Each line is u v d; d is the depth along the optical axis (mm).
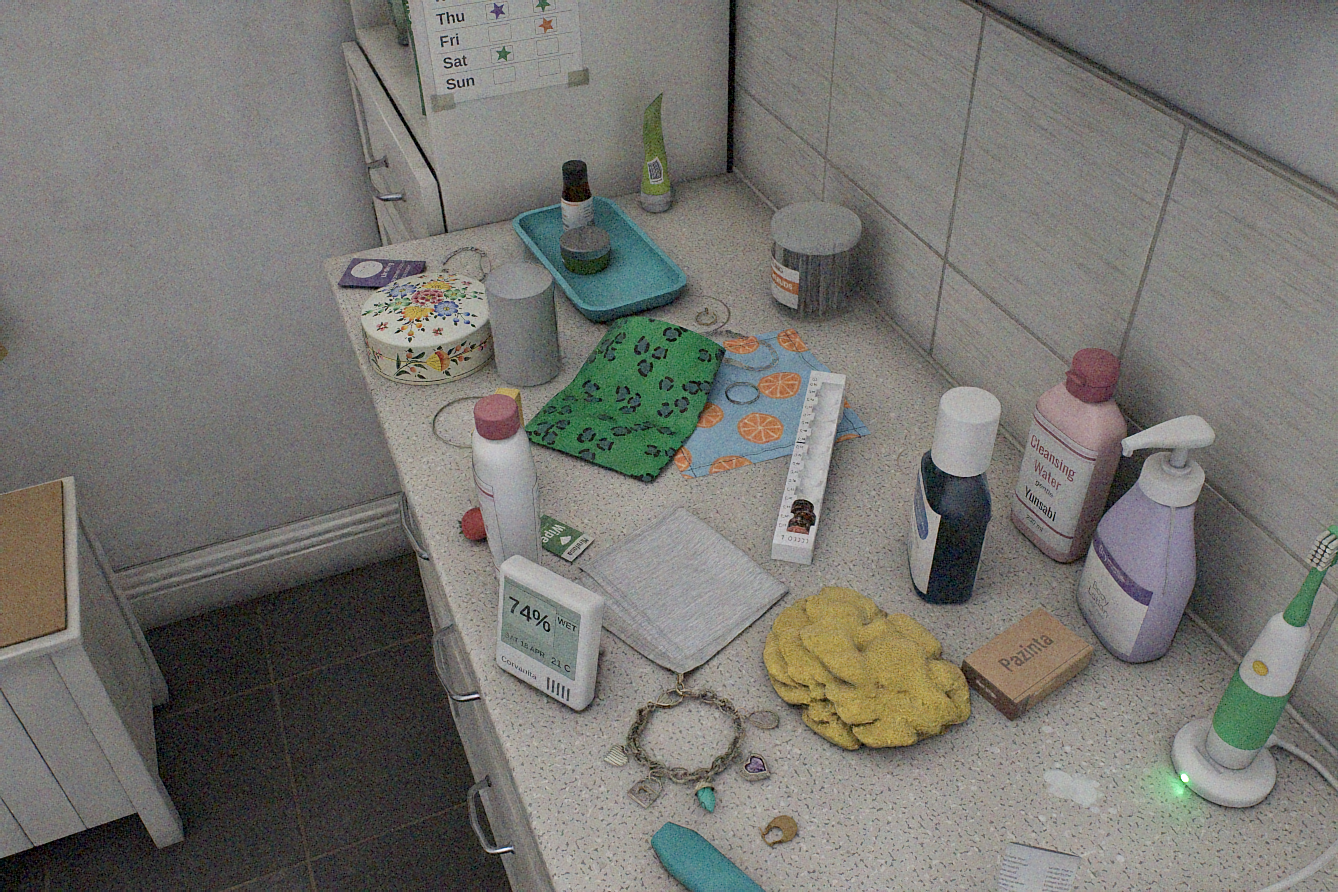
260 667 1842
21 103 1381
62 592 1354
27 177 1433
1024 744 708
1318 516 665
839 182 1086
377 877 1561
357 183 1608
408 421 960
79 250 1511
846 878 642
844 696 707
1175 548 697
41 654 1306
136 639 1692
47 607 1336
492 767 1206
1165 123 694
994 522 858
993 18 817
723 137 1272
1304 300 634
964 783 687
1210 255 688
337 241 1648
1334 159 604
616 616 788
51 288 1526
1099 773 691
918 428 944
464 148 1159
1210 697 733
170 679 1826
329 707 1780
